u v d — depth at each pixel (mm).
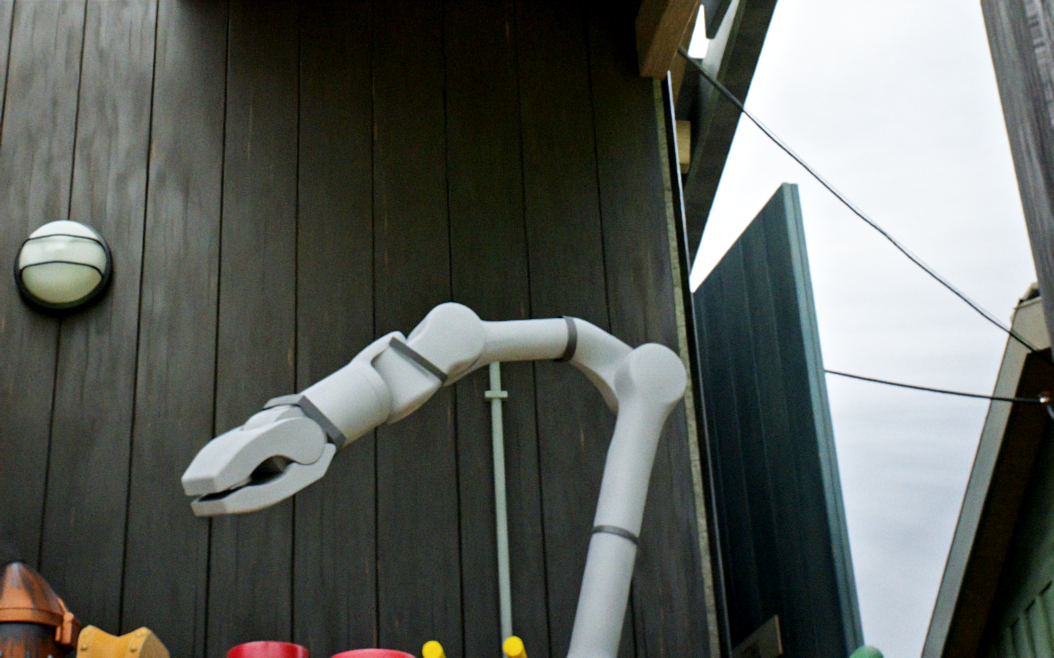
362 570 3966
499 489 4035
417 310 4263
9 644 1861
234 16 4648
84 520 4008
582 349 2170
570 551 3996
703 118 5850
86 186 4404
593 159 4467
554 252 4343
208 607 3923
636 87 4568
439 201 4402
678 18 4265
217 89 4543
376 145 4474
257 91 4542
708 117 5828
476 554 3988
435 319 2093
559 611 3933
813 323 4294
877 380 6292
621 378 2160
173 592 3936
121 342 4211
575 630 2009
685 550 4002
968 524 6959
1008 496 6899
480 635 3904
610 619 2005
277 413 1971
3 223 4353
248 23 4638
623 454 2111
